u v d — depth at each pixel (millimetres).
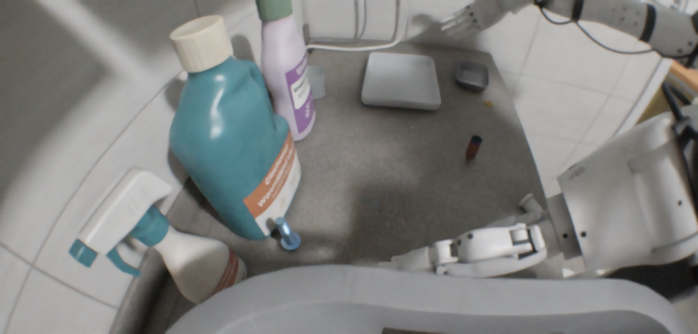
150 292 297
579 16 385
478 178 432
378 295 110
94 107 215
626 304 88
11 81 114
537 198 397
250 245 367
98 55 206
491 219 379
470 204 399
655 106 1216
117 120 249
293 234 364
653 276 278
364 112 555
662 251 101
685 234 89
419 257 168
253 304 108
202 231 382
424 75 644
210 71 224
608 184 132
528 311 98
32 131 144
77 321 182
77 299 189
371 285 113
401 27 756
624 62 611
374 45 772
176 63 331
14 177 127
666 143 101
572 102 791
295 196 423
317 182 440
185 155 232
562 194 172
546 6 432
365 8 705
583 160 159
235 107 245
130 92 262
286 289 113
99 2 186
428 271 216
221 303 107
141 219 176
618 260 127
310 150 489
